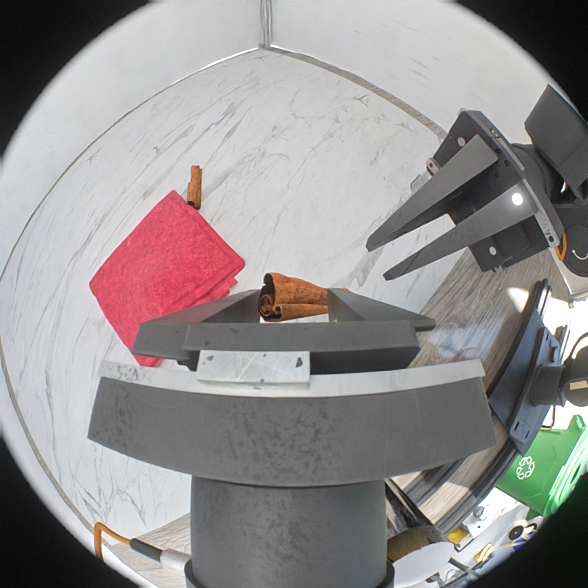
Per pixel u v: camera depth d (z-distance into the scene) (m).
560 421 1.059
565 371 0.179
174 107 0.379
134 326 0.262
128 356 0.270
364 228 0.319
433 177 0.111
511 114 0.224
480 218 0.101
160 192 0.324
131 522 0.199
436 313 0.299
